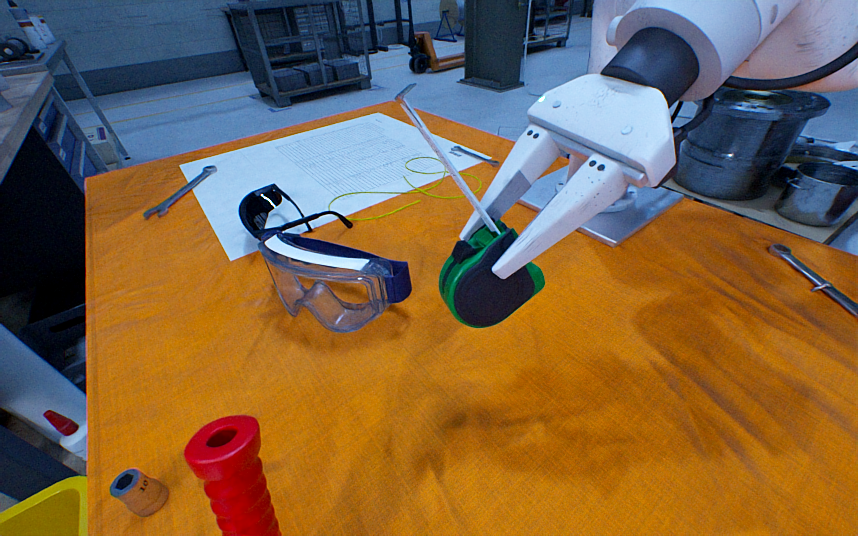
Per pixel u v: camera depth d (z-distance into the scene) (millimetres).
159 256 549
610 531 254
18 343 811
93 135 2477
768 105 1576
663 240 512
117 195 725
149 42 5249
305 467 299
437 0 7480
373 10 6840
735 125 1622
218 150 895
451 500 274
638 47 219
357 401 343
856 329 376
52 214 1390
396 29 7264
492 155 778
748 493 267
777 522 253
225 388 362
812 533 247
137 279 508
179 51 5489
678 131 252
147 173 805
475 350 381
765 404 319
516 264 243
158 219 639
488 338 393
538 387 344
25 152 1270
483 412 327
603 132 221
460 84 4556
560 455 295
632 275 459
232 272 509
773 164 1671
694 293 428
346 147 862
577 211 223
